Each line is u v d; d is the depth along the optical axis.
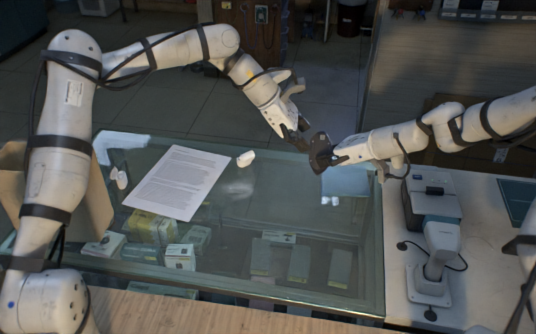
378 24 2.184
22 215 0.678
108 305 0.994
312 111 3.371
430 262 0.953
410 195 1.141
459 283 1.023
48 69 0.752
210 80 3.754
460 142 0.875
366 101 2.462
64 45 0.764
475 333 0.587
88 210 1.042
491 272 1.048
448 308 0.971
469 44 2.167
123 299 1.005
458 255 1.086
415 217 1.106
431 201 1.117
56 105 0.733
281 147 3.012
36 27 4.289
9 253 1.104
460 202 1.230
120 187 1.256
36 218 0.681
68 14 4.912
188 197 1.242
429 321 0.948
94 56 0.785
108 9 4.814
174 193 1.256
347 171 1.322
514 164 2.472
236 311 0.980
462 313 0.964
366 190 1.260
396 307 0.973
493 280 1.030
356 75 3.819
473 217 1.186
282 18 3.470
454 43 2.177
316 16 4.488
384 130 1.016
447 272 1.046
